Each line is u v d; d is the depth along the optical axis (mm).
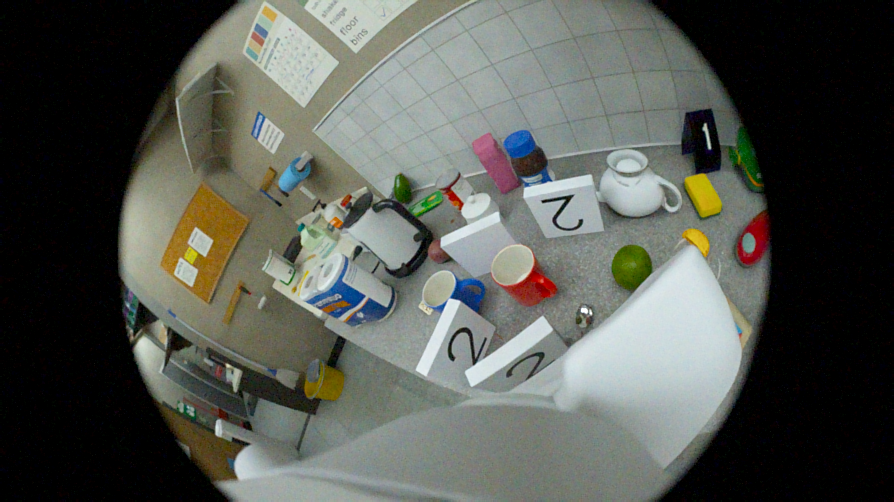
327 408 1936
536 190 420
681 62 204
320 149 961
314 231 1210
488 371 300
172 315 1033
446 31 402
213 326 1368
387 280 776
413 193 995
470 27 378
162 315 971
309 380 1855
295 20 392
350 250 1077
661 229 347
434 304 514
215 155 1239
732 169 241
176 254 1128
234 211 1544
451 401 1355
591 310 373
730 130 218
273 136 956
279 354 1804
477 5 323
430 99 596
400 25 412
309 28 427
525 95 493
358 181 1100
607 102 410
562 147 581
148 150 735
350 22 412
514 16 323
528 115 540
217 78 597
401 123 706
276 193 1591
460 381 409
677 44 173
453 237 487
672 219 336
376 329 682
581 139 532
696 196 287
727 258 223
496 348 446
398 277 739
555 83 433
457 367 400
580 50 334
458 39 414
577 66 371
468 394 424
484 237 469
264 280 1764
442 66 493
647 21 179
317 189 1310
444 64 486
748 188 197
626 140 465
